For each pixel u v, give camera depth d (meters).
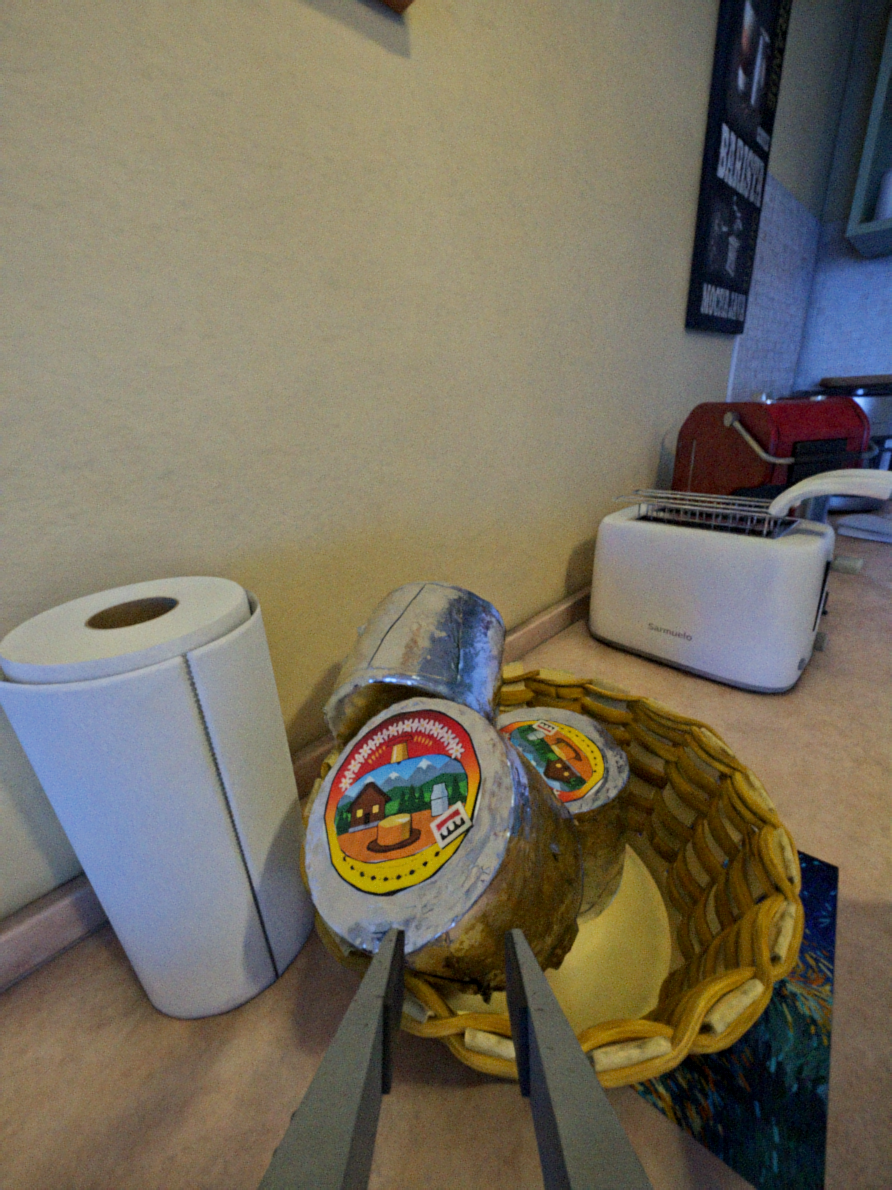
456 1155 0.226
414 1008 0.182
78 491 0.291
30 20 0.237
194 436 0.329
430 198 0.420
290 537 0.395
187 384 0.319
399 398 0.442
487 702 0.282
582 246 0.585
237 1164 0.228
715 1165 0.218
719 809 0.293
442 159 0.420
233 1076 0.258
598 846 0.284
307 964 0.308
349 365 0.399
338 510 0.422
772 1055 0.253
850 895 0.328
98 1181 0.225
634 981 0.275
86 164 0.262
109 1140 0.238
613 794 0.282
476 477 0.540
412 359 0.443
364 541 0.449
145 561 0.324
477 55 0.422
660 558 0.574
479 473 0.542
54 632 0.233
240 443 0.351
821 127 1.119
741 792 0.274
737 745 0.470
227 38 0.294
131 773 0.221
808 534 0.519
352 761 0.234
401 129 0.387
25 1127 0.244
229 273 0.323
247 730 0.255
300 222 0.348
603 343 0.664
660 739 0.345
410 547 0.492
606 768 0.302
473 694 0.273
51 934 0.317
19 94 0.240
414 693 0.266
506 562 0.615
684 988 0.243
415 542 0.495
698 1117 0.233
